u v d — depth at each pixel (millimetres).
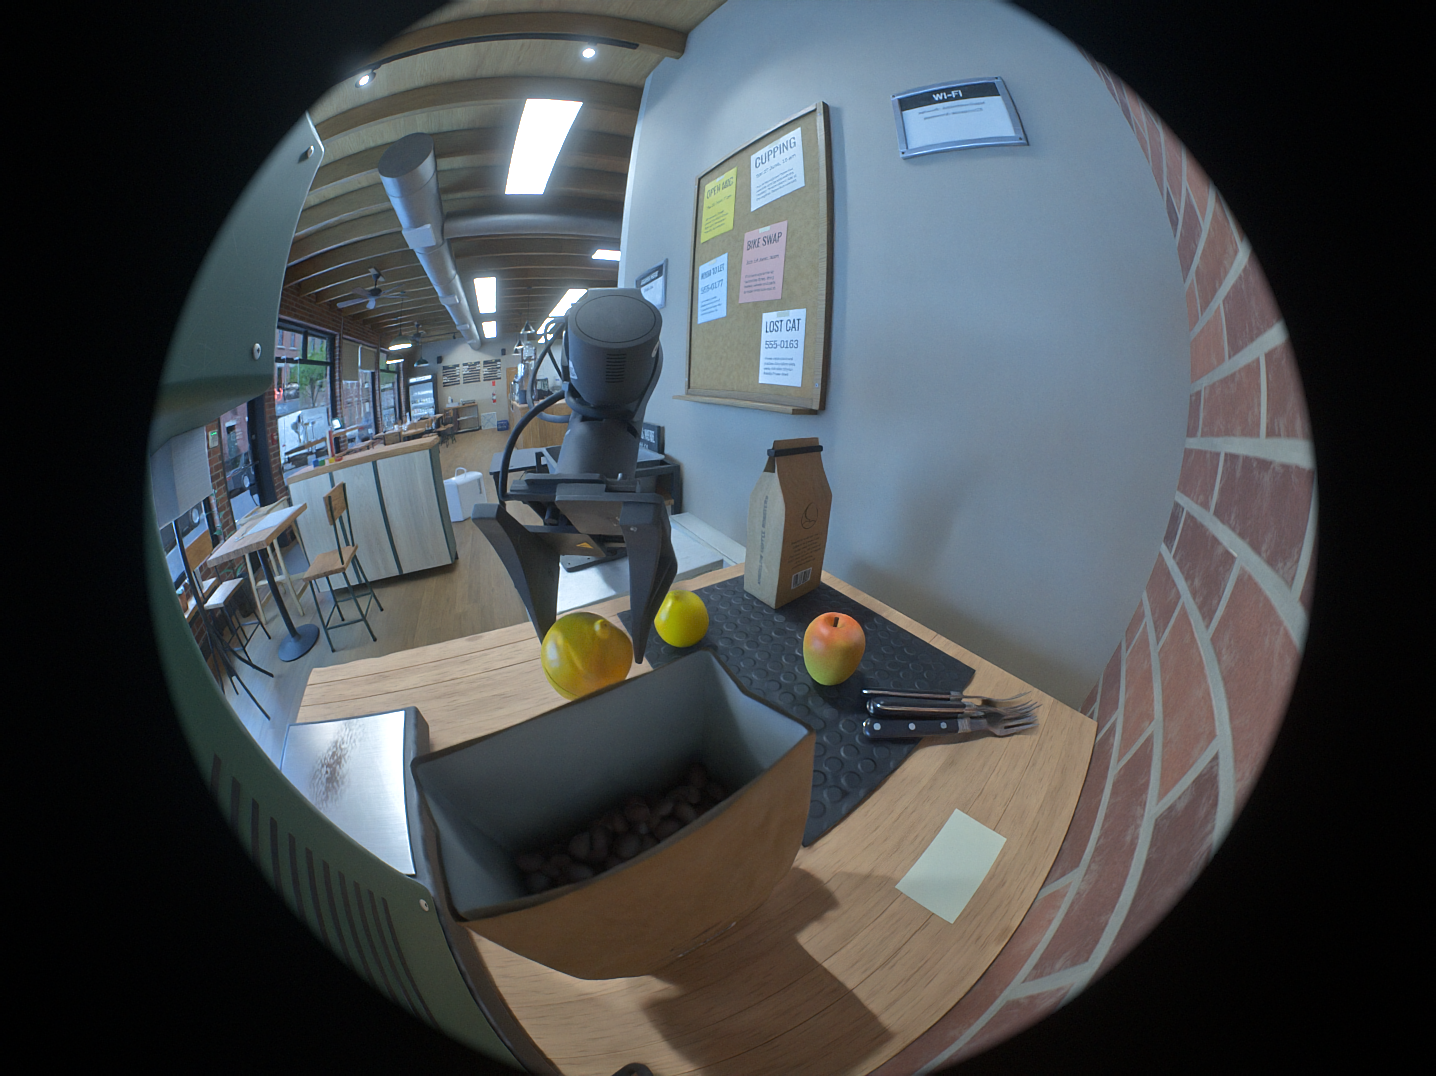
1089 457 320
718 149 739
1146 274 155
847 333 615
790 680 352
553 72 697
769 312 752
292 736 105
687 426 1175
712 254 870
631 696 88
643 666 367
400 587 1742
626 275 1418
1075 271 252
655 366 227
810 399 706
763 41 403
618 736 92
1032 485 402
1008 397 406
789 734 79
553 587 253
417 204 1065
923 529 573
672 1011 60
